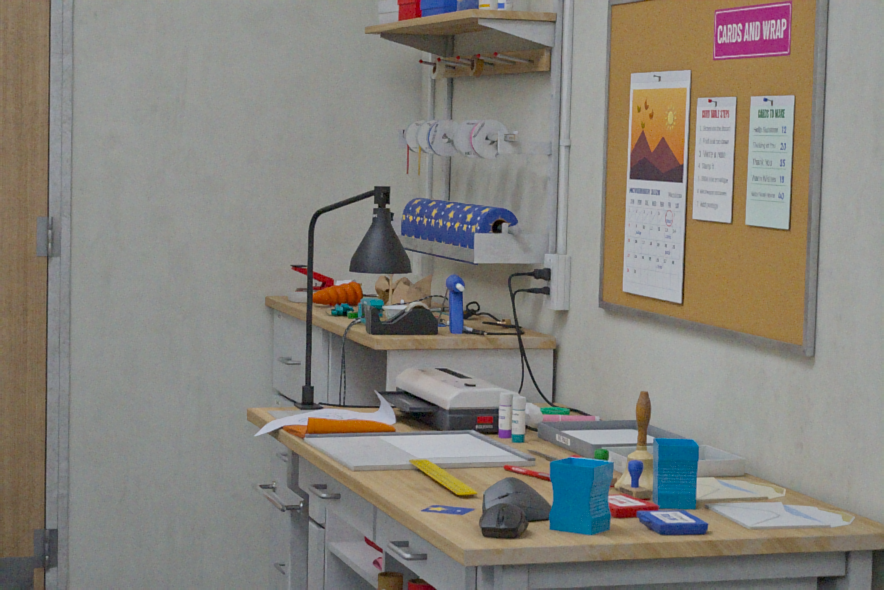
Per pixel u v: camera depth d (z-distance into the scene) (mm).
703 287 3690
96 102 5166
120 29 5169
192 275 5276
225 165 5278
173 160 5237
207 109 5252
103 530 5263
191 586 5344
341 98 5354
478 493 3247
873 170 3127
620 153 4065
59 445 5199
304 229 5354
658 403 3914
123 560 5285
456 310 4429
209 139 5260
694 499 3147
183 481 5315
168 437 5293
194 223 5266
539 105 4548
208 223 5277
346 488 3583
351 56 5353
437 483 3331
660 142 3863
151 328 5256
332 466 3509
